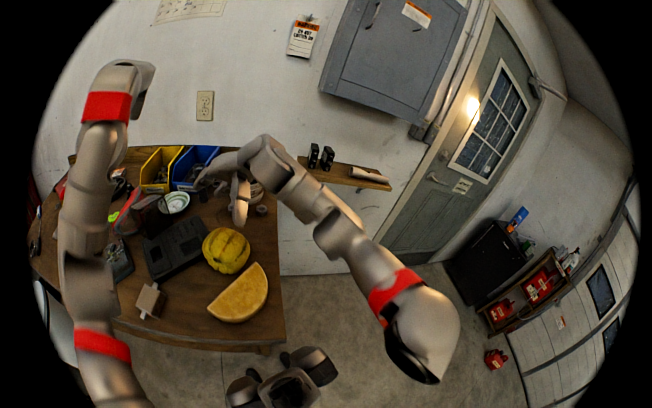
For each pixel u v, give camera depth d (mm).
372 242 248
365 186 684
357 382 852
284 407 222
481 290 1381
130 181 382
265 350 617
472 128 742
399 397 789
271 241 432
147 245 265
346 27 309
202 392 525
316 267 1328
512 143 869
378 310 176
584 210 607
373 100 478
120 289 188
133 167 429
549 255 834
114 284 79
